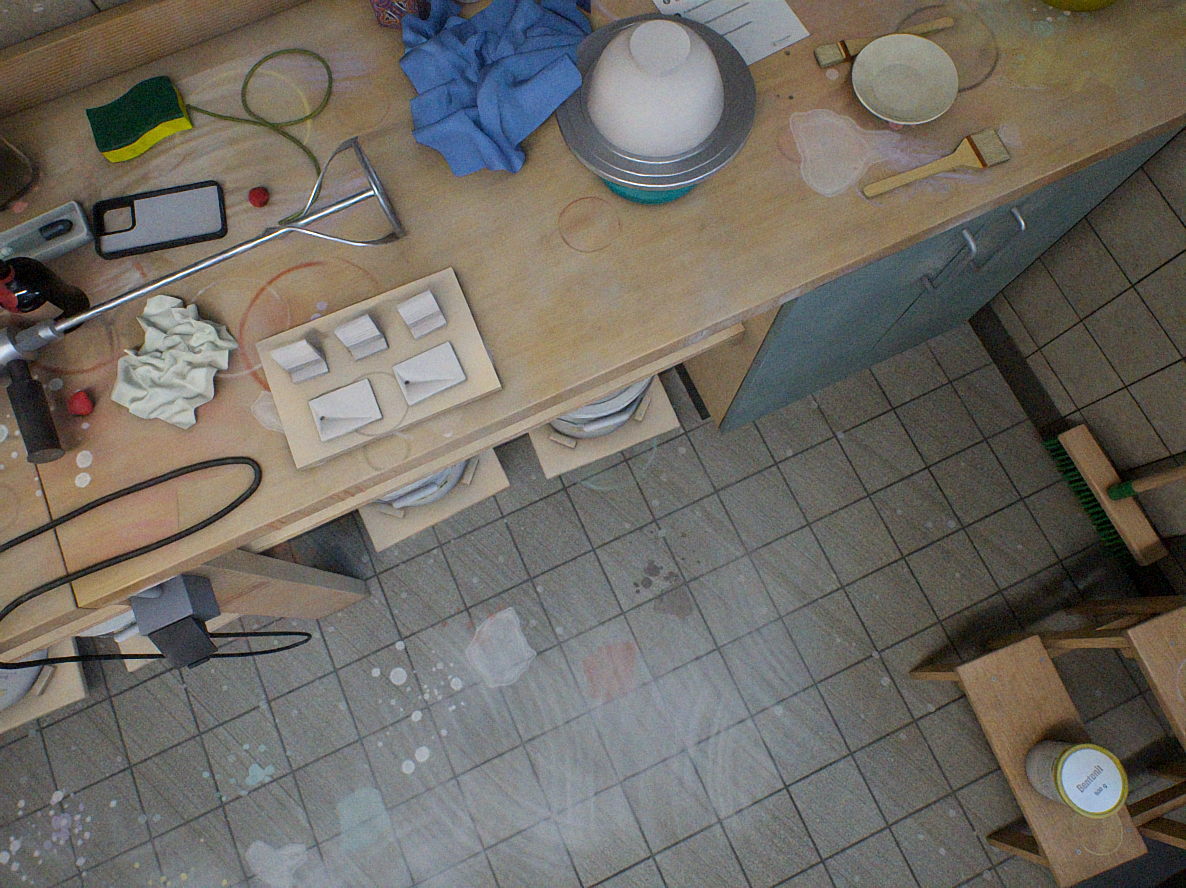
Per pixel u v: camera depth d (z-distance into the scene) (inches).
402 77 38.09
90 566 32.39
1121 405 59.10
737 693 64.58
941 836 61.72
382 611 66.60
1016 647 56.10
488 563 67.50
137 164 37.08
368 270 35.56
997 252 44.38
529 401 33.91
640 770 63.27
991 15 38.53
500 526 68.28
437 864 61.70
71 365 34.60
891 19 38.55
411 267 35.57
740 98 32.75
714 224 35.90
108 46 36.79
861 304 46.43
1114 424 60.63
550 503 68.73
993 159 36.21
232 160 37.07
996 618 65.80
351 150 37.12
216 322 35.02
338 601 62.59
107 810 63.00
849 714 64.06
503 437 47.41
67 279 35.64
